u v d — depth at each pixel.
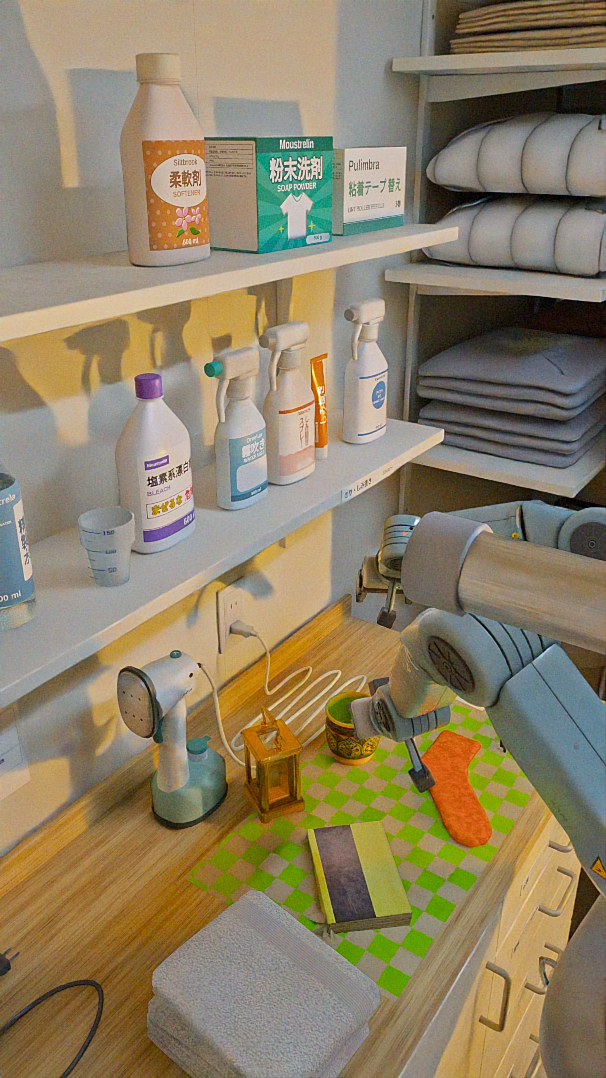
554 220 1.464
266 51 1.200
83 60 0.957
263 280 0.941
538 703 0.695
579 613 0.255
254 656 1.554
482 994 1.199
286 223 1.037
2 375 0.968
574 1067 0.818
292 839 1.221
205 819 1.260
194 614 1.374
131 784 1.305
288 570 1.581
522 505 1.145
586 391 1.569
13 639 0.846
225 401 1.310
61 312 0.725
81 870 1.174
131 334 1.116
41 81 0.920
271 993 0.890
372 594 1.901
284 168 1.010
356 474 1.249
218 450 1.101
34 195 0.946
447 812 1.258
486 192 1.635
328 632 1.719
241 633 1.445
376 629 1.737
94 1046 0.948
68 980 1.022
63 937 1.076
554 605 0.259
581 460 1.644
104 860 1.190
